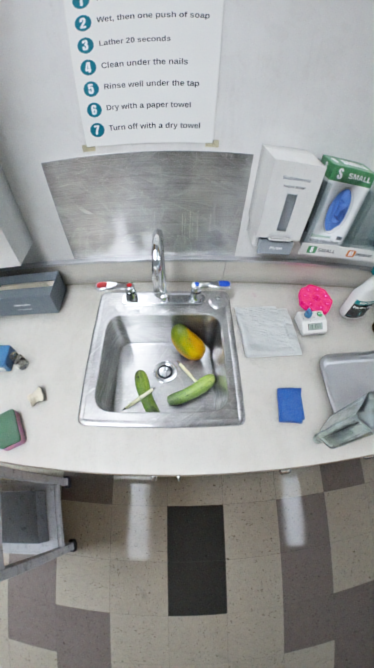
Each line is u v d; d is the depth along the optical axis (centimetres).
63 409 62.6
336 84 36.0
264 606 93.7
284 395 64.3
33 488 106.8
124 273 83.5
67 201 61.5
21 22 23.5
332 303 84.0
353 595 91.3
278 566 105.5
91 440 58.7
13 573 56.6
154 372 85.3
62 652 74.6
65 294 84.1
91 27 27.6
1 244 58.5
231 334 75.5
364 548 105.9
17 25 23.8
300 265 80.7
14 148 46.8
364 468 132.0
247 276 85.6
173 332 80.1
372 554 103.1
